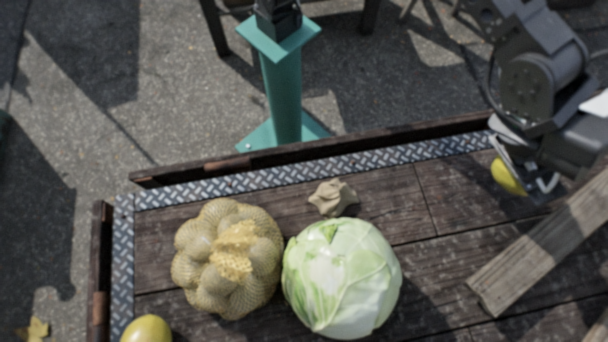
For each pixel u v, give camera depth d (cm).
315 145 77.5
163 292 60.4
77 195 153.8
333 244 46.3
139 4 202.5
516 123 37.8
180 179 80.7
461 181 68.3
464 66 181.7
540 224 59.1
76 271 140.2
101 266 67.9
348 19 195.9
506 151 45.0
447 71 180.4
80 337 130.1
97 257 67.7
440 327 57.7
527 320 57.8
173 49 187.9
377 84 177.2
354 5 200.4
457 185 67.9
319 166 69.8
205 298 49.9
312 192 67.6
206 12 155.5
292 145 77.5
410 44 188.1
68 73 182.1
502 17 33.9
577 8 199.3
